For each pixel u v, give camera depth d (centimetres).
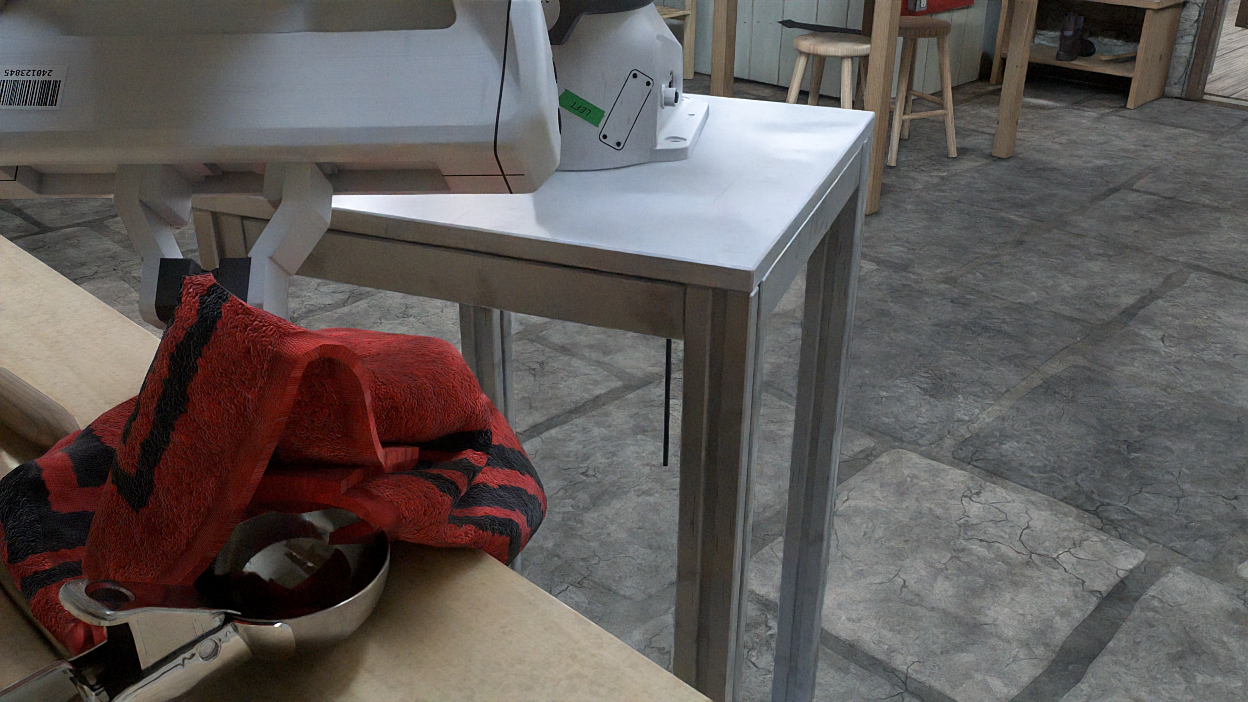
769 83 493.4
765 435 222.0
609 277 67.1
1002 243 321.0
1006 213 344.7
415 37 33.4
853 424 226.7
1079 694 158.1
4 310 57.0
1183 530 193.9
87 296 58.7
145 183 33.5
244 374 31.1
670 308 66.5
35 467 37.9
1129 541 191.3
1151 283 294.1
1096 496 203.2
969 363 251.2
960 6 475.6
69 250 309.7
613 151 80.0
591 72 78.1
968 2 479.4
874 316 274.0
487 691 32.9
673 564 184.0
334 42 33.5
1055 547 189.2
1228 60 555.4
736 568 72.7
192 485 32.6
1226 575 183.0
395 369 38.3
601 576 181.0
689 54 501.2
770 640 167.8
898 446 219.1
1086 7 497.5
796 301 282.3
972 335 264.3
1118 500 202.0
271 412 30.7
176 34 33.9
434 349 41.1
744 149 85.1
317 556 36.4
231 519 31.9
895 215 341.8
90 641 33.1
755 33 490.2
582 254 66.9
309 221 33.8
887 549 188.2
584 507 198.6
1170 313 277.3
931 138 421.1
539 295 69.5
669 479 207.1
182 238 318.9
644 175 78.9
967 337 263.2
